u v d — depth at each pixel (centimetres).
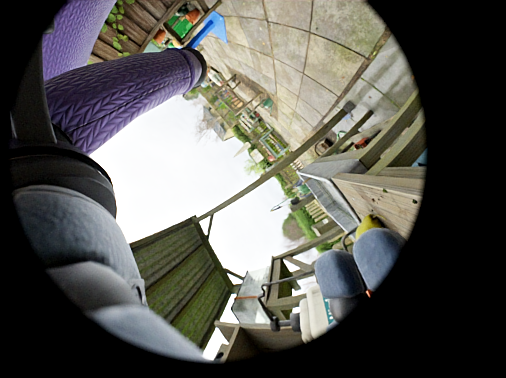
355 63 43.7
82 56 9.9
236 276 99.0
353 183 14.7
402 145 11.4
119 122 8.1
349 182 16.0
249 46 133.0
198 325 54.5
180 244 111.0
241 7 78.7
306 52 72.5
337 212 58.0
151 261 77.0
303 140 239.0
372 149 22.5
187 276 88.5
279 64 116.9
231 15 99.3
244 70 221.7
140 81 8.5
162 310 51.5
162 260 85.2
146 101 9.8
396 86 28.2
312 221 344.6
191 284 83.5
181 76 13.3
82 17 6.0
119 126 8.4
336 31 39.5
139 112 9.8
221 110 662.4
